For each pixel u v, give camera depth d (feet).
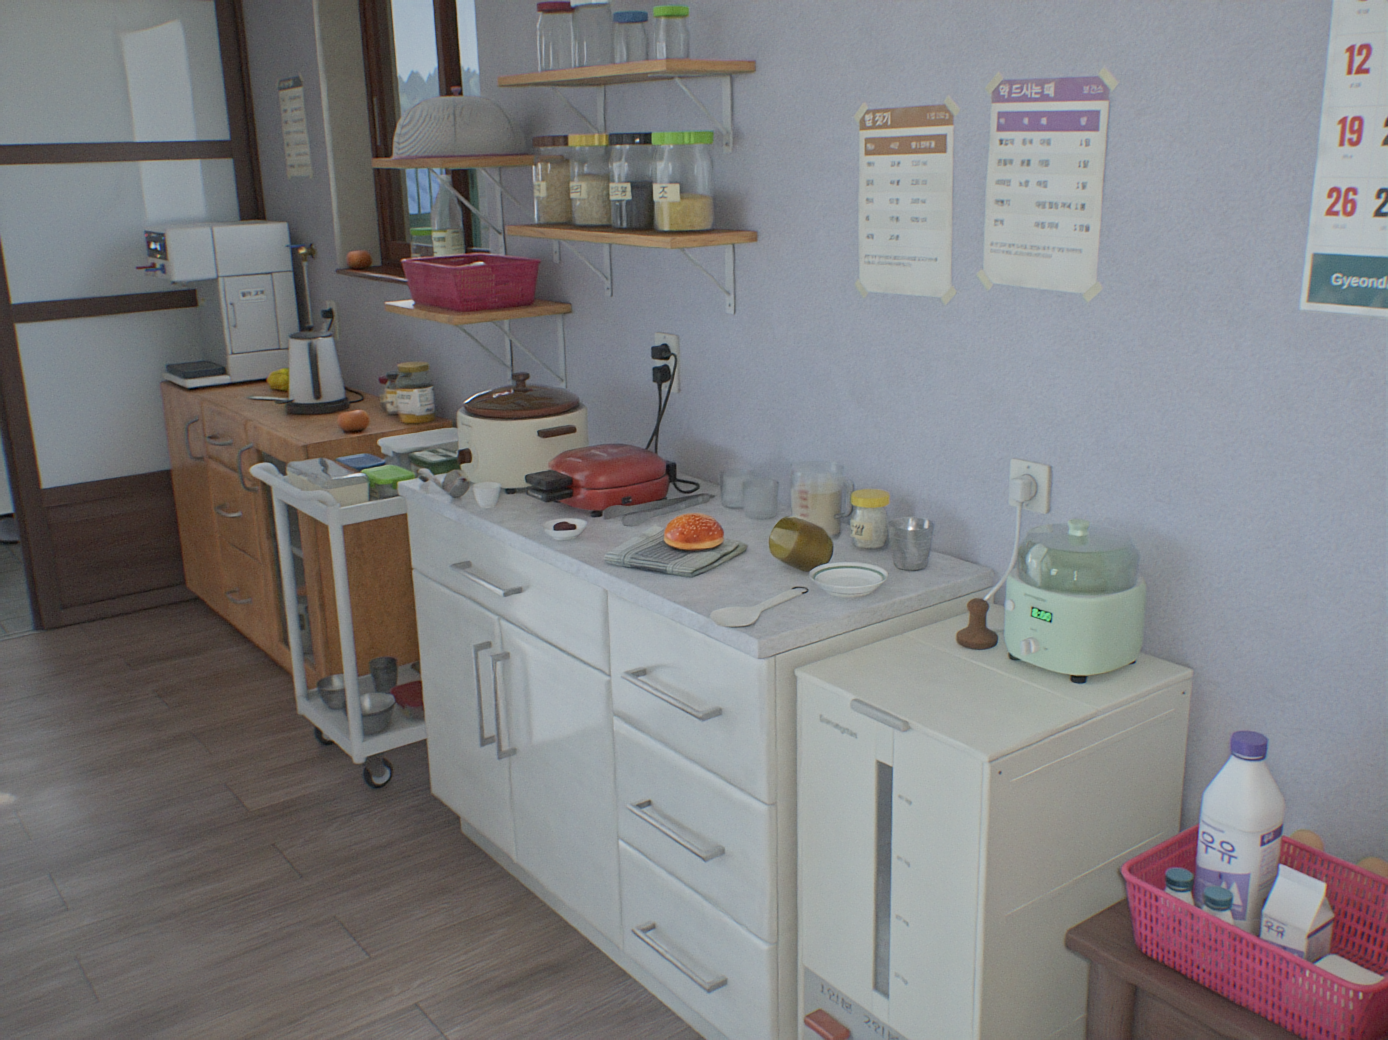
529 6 9.717
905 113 6.961
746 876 6.615
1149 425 6.119
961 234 6.814
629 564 7.147
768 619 6.370
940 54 6.709
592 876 7.961
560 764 8.030
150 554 15.040
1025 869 5.610
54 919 9.061
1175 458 6.041
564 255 9.959
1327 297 5.304
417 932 8.807
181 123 14.291
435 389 12.194
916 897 5.817
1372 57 5.013
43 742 11.791
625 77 8.138
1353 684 5.551
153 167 14.215
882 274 7.307
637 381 9.477
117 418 14.525
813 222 7.693
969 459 7.054
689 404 9.016
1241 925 5.113
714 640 6.470
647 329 9.256
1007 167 6.492
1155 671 6.066
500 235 10.652
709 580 6.952
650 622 6.904
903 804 5.773
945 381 7.090
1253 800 4.999
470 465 8.864
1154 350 6.025
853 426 7.737
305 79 13.305
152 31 13.935
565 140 8.903
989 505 7.000
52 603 14.479
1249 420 5.712
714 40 8.106
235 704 12.497
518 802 8.611
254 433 12.051
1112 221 6.079
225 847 9.940
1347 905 5.232
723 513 8.183
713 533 7.238
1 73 13.197
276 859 9.755
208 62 14.327
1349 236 5.196
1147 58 5.786
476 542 8.404
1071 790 5.693
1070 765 5.649
